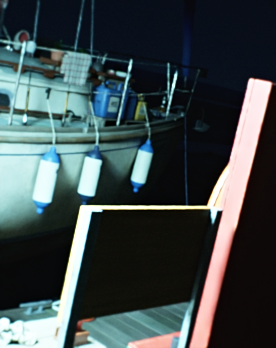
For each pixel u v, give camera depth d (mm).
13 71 5312
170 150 7686
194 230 1946
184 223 1900
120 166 6115
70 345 1649
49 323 2395
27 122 5146
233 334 2336
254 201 2208
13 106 4673
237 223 2051
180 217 1879
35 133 4825
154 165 7234
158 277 1876
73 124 5584
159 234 1829
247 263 2279
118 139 5785
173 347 2402
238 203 2046
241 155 2045
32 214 5274
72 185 5487
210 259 2011
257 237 2283
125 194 6883
